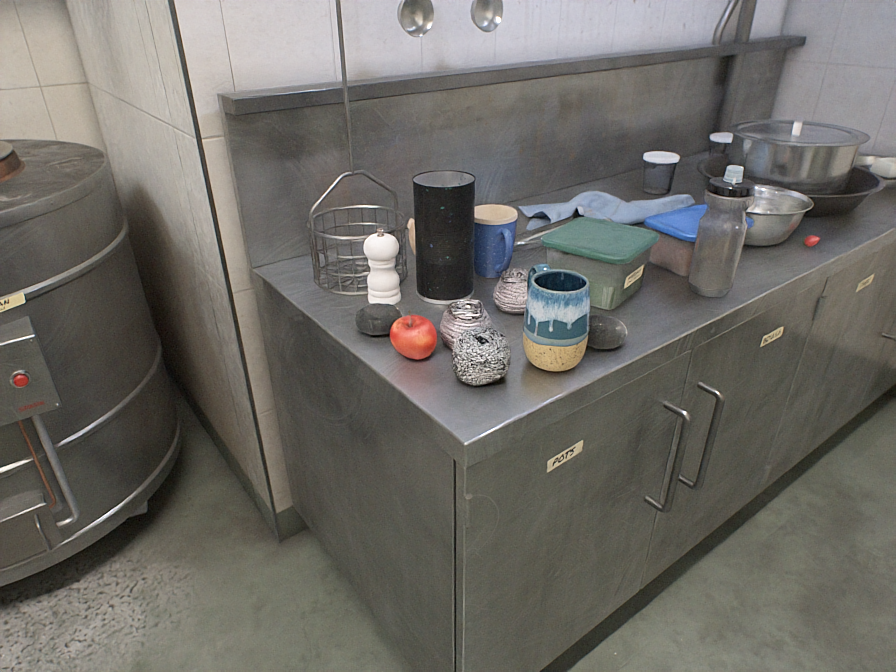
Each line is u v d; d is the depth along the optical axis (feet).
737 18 6.063
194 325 5.233
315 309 3.373
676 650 4.263
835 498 5.494
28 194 3.822
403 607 3.551
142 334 4.882
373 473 3.283
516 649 3.403
